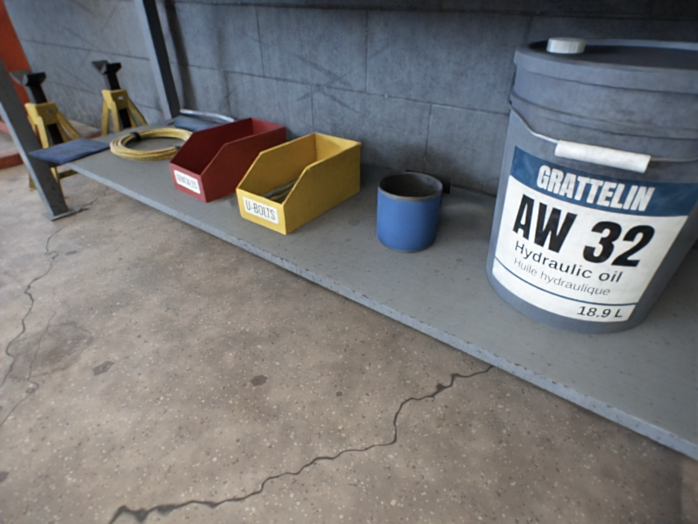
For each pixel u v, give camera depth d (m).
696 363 0.558
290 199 0.820
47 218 1.372
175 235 1.278
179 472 0.655
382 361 0.849
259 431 0.715
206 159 1.079
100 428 0.720
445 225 0.880
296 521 0.595
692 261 0.765
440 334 0.617
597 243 0.515
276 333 0.917
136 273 1.109
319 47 1.154
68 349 0.877
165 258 1.170
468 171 1.061
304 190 0.847
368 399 0.771
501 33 0.871
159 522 0.594
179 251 1.201
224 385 0.798
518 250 0.600
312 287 1.057
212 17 1.344
